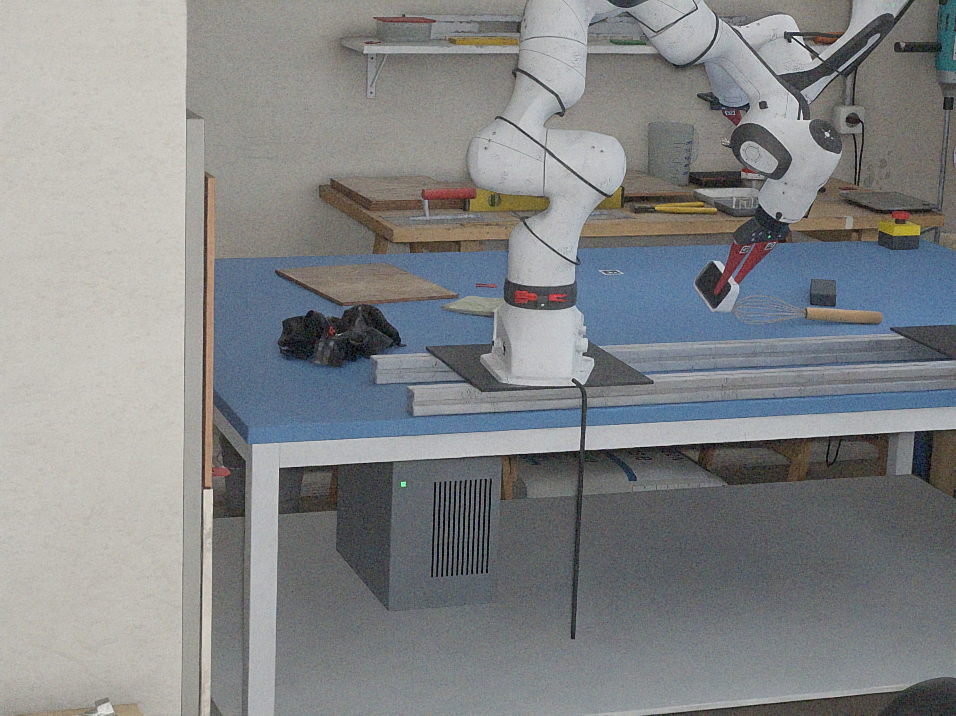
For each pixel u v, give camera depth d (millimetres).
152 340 2357
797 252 5077
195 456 2402
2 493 2341
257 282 4546
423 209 5202
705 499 5109
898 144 6154
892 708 2430
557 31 3680
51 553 2374
